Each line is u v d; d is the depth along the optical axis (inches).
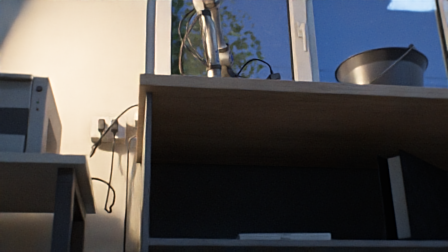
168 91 61.17
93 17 89.45
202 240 56.27
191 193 81.14
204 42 76.03
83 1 90.23
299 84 62.40
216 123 69.44
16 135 59.35
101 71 86.27
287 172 84.45
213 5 76.73
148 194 57.09
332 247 58.55
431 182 71.10
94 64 86.53
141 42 89.08
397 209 65.47
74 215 68.64
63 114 82.90
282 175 84.16
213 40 76.64
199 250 58.37
